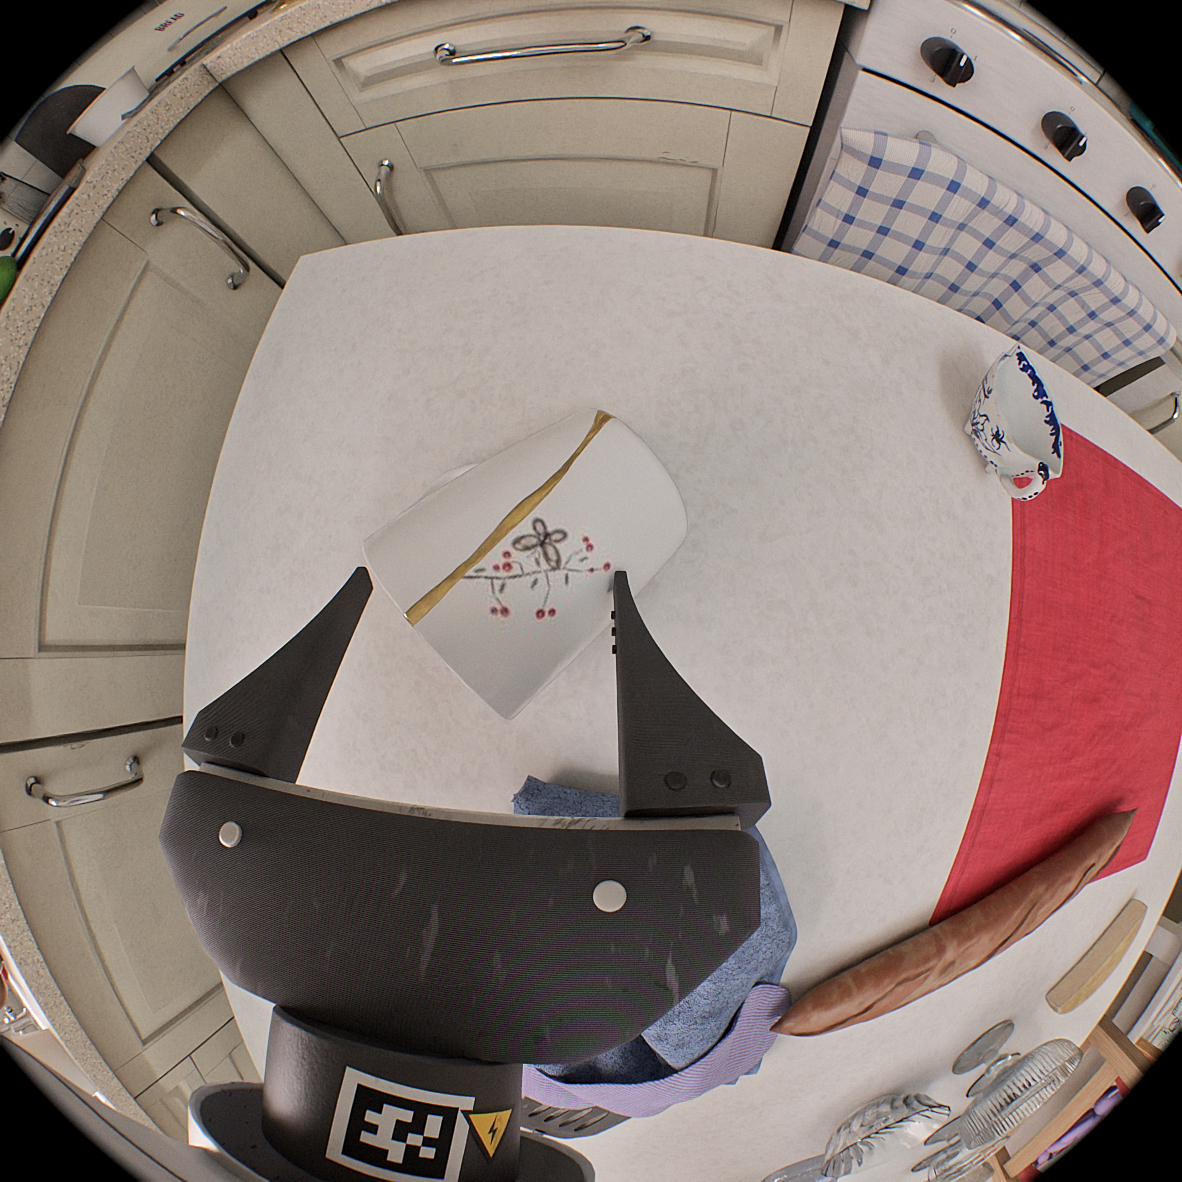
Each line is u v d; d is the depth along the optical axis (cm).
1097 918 15.4
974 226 19.4
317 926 5.9
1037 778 18.1
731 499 21.3
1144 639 17.2
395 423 23.3
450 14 14.3
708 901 6.8
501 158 32.5
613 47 16.7
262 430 24.4
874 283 21.2
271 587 23.5
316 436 23.9
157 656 33.1
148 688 31.9
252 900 6.0
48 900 14.0
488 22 15.9
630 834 7.8
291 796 7.8
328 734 22.6
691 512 21.5
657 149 29.5
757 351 21.7
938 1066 16.2
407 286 24.1
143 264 20.1
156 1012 21.5
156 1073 15.3
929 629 19.9
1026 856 17.7
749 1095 18.3
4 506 14.2
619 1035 5.1
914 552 20.2
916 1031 17.3
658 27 15.8
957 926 16.2
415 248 24.3
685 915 6.6
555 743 21.4
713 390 21.8
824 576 20.7
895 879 19.0
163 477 31.2
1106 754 17.2
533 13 15.2
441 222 42.6
